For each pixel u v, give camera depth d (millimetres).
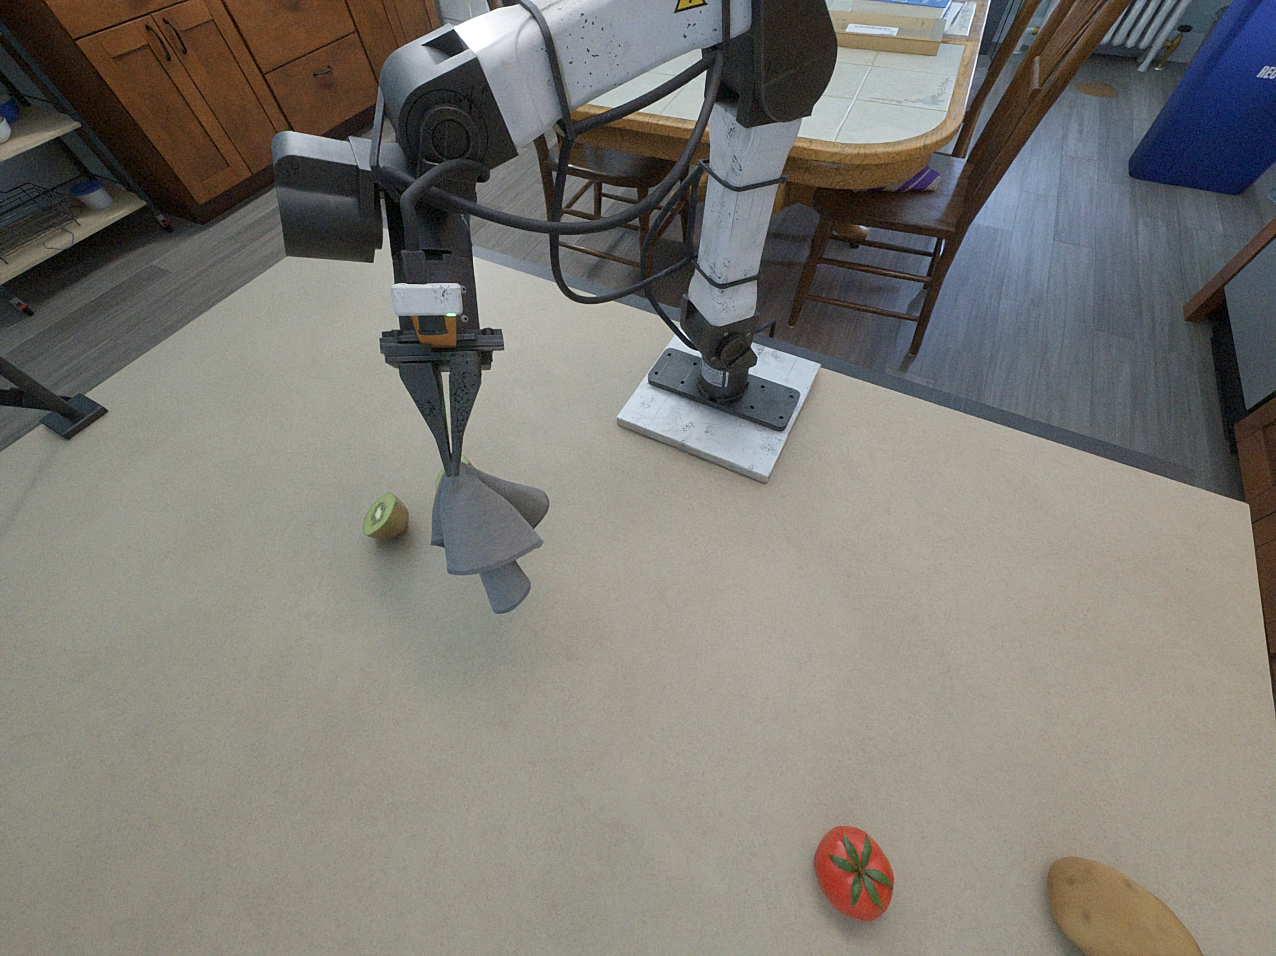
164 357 813
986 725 481
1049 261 2023
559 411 718
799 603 553
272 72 2372
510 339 805
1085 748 468
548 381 751
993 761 465
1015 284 1954
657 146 1234
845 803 452
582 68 328
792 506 619
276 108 2436
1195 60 2091
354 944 412
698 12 330
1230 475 1457
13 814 472
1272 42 1867
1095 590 548
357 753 489
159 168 2202
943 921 406
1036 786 453
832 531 599
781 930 407
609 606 559
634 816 452
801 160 1126
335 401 746
